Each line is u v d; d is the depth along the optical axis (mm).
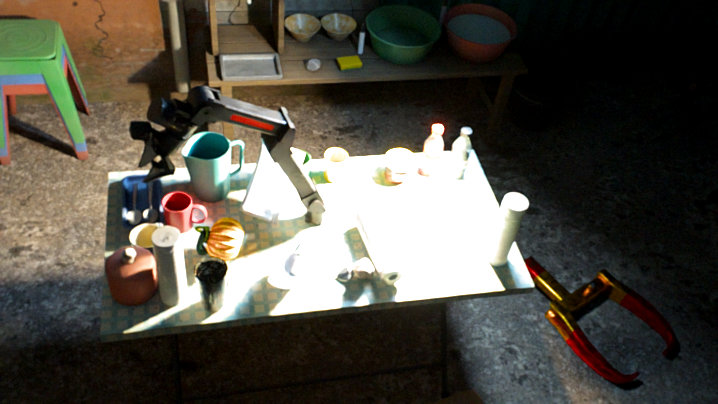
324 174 2374
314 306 2025
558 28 3956
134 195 2222
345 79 3210
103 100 3595
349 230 2235
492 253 2174
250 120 1844
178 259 1861
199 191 2222
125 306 1962
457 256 2208
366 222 2178
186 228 2147
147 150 1861
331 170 2326
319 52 3314
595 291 3016
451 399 2197
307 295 2049
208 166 2131
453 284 2133
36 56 2953
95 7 3245
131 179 2267
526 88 3888
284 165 2002
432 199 2369
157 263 1862
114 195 2232
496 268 2194
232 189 2302
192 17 3369
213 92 1797
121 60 3457
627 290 3032
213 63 3168
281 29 3173
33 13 3212
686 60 4339
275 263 2115
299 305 2022
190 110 1782
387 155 2378
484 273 2176
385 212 2305
